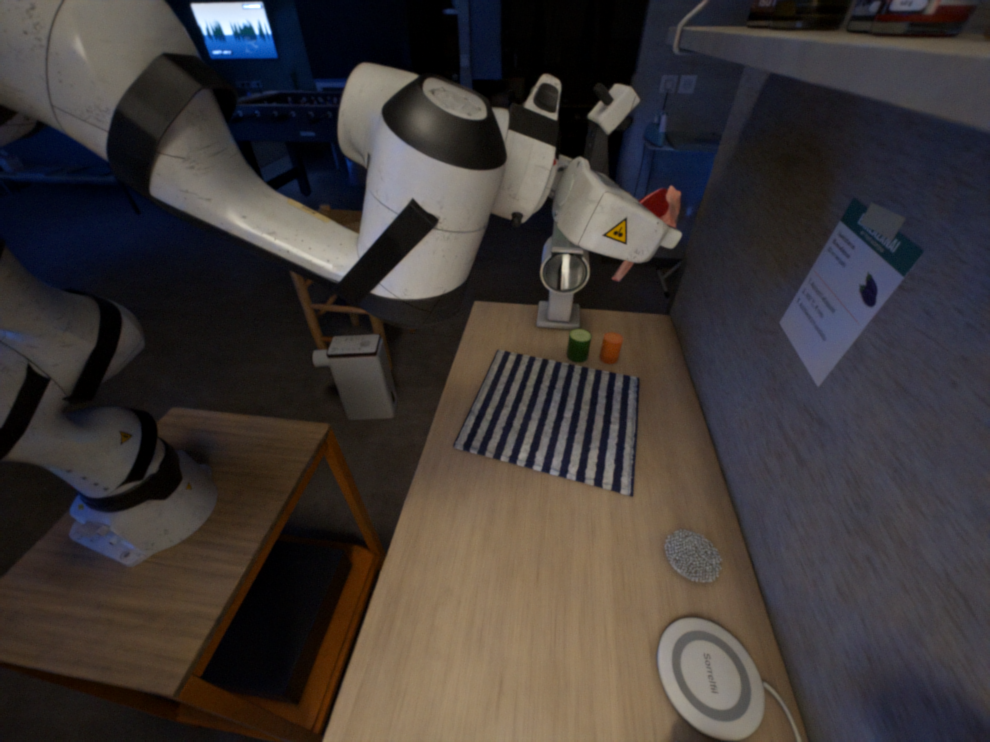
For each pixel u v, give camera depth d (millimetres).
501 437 619
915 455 289
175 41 252
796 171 466
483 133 257
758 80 578
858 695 318
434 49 4694
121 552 638
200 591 602
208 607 585
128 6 227
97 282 2793
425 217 267
